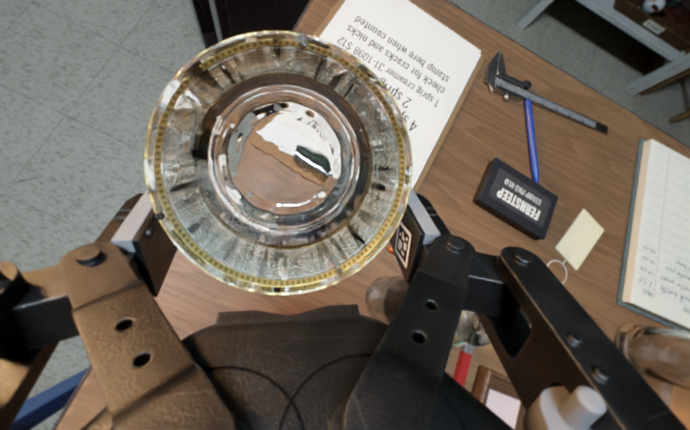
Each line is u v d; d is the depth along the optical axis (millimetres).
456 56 482
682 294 480
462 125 467
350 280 389
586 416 59
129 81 1127
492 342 95
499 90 484
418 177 431
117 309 60
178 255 351
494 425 55
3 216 972
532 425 67
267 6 756
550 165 489
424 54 469
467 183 450
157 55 1166
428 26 480
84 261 75
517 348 90
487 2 1574
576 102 525
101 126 1080
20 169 1005
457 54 483
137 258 88
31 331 74
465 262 88
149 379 50
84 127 1068
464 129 466
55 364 935
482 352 409
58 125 1051
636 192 514
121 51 1140
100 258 77
